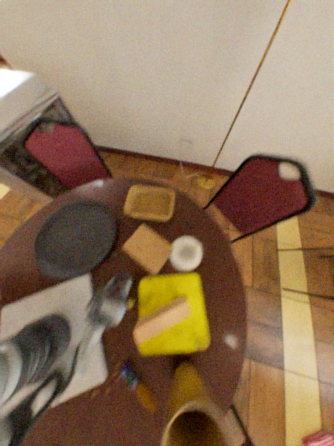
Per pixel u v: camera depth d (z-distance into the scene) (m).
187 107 1.034
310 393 0.818
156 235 0.504
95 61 0.902
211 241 0.498
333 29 0.536
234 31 0.633
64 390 0.158
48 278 0.449
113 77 0.969
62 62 0.951
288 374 0.861
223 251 0.482
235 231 1.297
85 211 0.554
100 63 0.906
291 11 0.531
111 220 0.528
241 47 0.677
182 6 0.603
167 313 0.337
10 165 0.658
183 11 0.616
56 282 0.444
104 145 1.698
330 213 1.371
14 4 0.707
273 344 0.931
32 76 0.660
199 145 1.328
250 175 0.548
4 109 0.583
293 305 1.030
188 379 0.278
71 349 0.204
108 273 0.455
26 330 0.315
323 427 0.750
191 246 0.459
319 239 1.252
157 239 0.497
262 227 0.622
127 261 0.471
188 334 0.380
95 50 0.844
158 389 0.335
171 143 1.398
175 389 0.265
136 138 1.459
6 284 0.442
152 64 0.844
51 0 0.671
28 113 0.655
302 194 0.434
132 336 0.382
